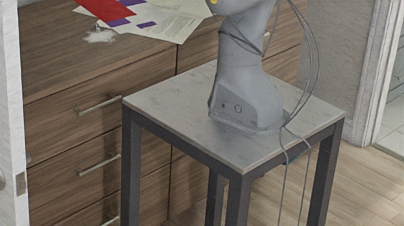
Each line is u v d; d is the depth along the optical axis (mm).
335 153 2158
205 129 1981
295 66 3087
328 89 3641
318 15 3538
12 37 1476
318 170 2190
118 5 2648
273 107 1994
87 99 2299
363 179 3399
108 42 2413
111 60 2314
